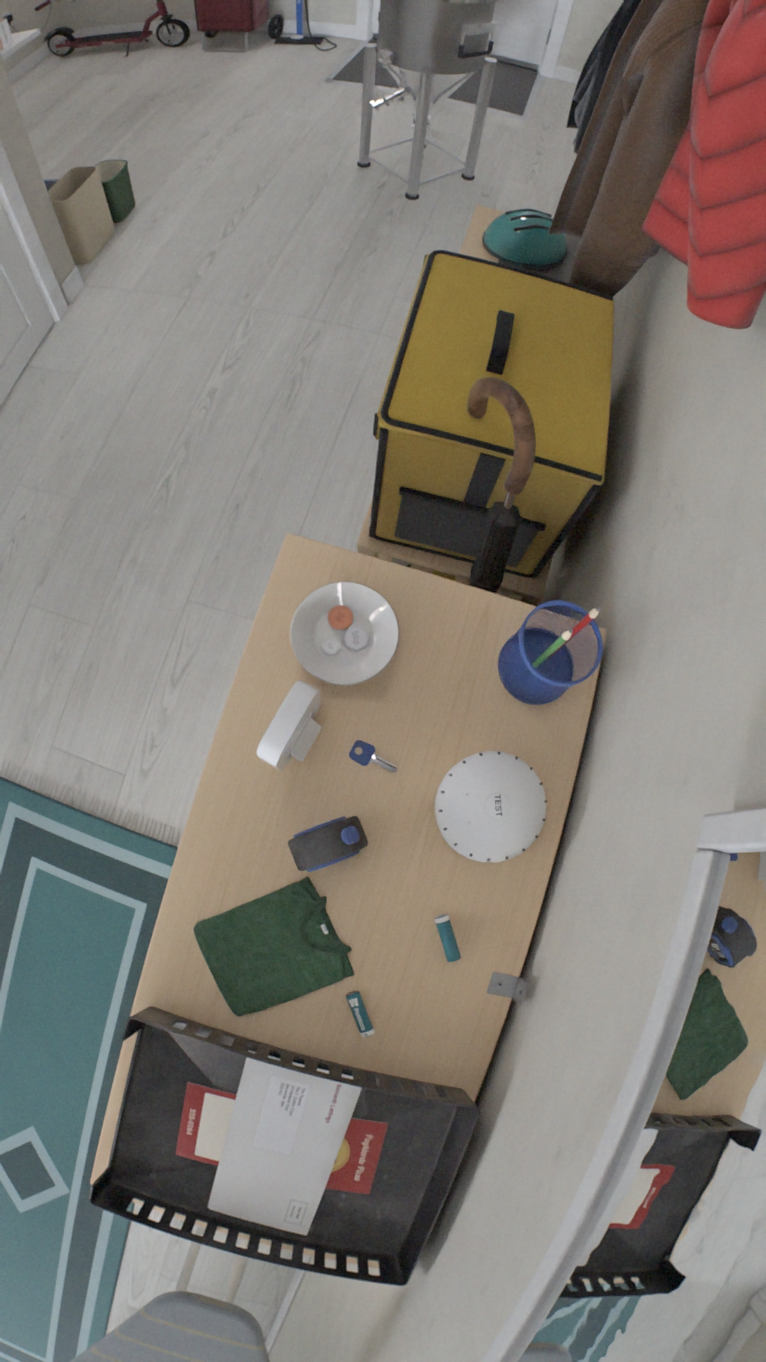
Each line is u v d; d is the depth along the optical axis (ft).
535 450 2.446
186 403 5.585
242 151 6.664
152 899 4.526
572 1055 1.524
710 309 1.519
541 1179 1.318
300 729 2.130
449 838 2.155
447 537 3.431
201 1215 1.767
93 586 5.120
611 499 2.999
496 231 4.214
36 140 6.843
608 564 2.784
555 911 2.118
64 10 7.168
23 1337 3.138
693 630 1.724
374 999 2.065
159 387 5.624
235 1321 1.453
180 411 5.561
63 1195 3.768
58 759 4.761
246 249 6.133
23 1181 3.763
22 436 5.456
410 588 2.432
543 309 2.845
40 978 4.297
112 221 6.058
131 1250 3.678
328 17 7.430
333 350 5.794
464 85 7.388
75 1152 3.908
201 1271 3.670
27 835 4.578
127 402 5.573
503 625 2.414
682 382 2.264
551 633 2.381
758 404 1.553
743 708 1.331
